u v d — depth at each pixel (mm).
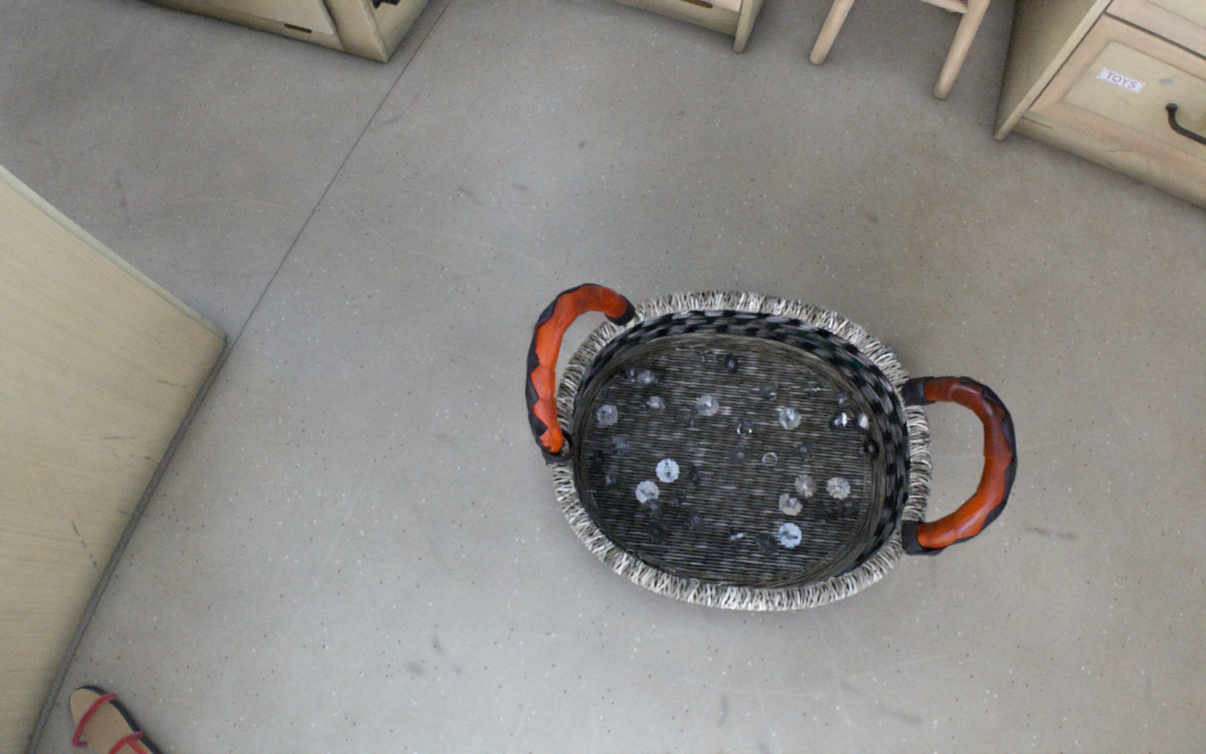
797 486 793
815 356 858
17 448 603
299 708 732
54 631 714
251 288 903
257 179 962
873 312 897
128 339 708
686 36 1052
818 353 846
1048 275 919
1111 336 889
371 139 984
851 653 757
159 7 1086
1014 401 857
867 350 752
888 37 1058
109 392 705
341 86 1018
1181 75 768
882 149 984
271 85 1020
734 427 835
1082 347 883
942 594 779
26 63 1053
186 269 913
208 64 1037
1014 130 998
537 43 1045
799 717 735
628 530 795
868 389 819
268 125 994
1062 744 720
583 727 731
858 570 673
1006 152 987
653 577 666
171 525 797
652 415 840
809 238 933
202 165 971
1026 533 802
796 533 791
